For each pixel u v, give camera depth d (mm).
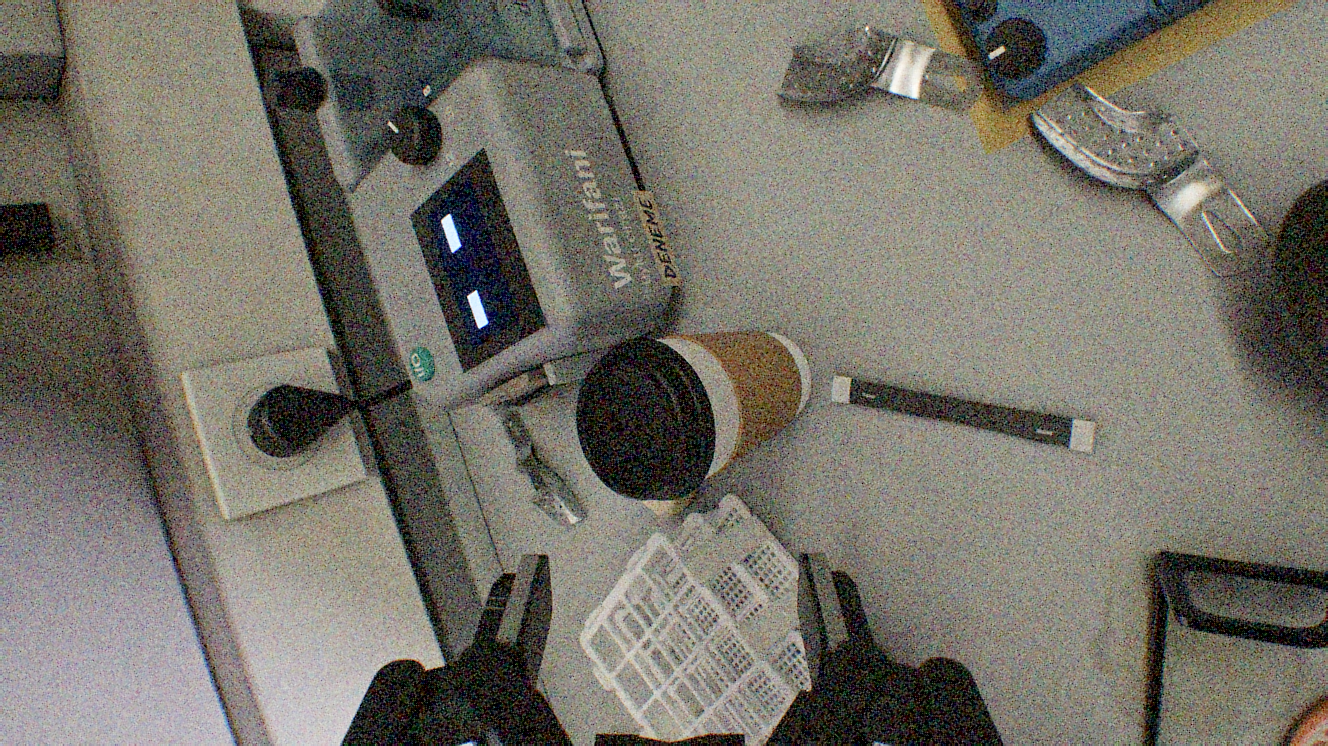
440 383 407
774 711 420
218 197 449
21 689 359
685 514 439
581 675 531
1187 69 250
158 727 399
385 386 546
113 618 401
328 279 540
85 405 422
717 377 303
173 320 411
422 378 403
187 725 410
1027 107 287
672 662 379
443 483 555
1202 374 265
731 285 390
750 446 326
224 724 423
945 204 314
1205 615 240
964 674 171
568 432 492
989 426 313
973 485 328
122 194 409
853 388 350
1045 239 292
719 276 394
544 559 214
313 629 415
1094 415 291
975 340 316
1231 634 233
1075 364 293
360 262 561
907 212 325
